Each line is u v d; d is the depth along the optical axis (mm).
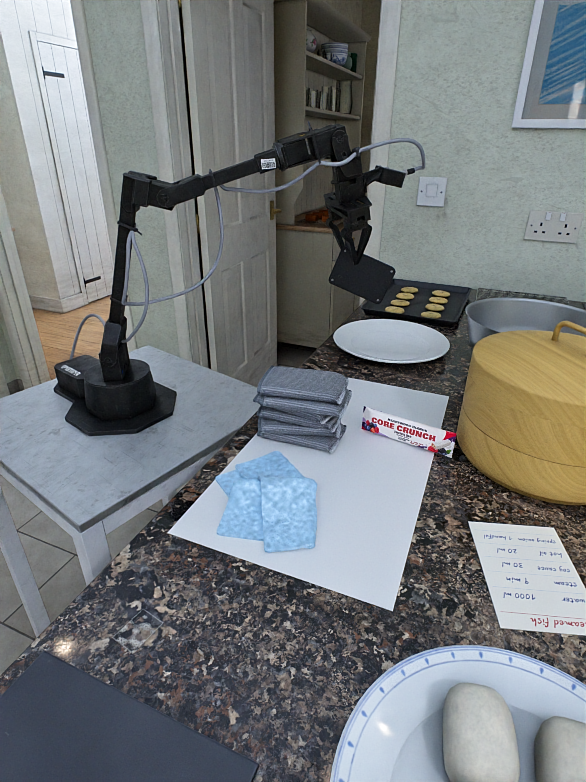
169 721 378
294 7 2383
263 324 2759
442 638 449
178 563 526
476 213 1464
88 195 4052
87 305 4250
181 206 1878
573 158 1310
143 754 357
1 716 379
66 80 3643
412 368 991
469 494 635
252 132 2233
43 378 2770
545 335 683
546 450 585
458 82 1337
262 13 2126
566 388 562
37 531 1788
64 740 364
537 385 574
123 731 371
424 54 1339
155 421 898
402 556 538
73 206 3931
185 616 467
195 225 1989
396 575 514
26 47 3311
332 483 652
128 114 1769
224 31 1870
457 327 1217
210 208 1996
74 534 686
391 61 1363
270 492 594
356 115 3536
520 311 1045
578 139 1288
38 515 1864
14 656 1350
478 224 1475
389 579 509
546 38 1219
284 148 766
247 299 2491
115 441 845
